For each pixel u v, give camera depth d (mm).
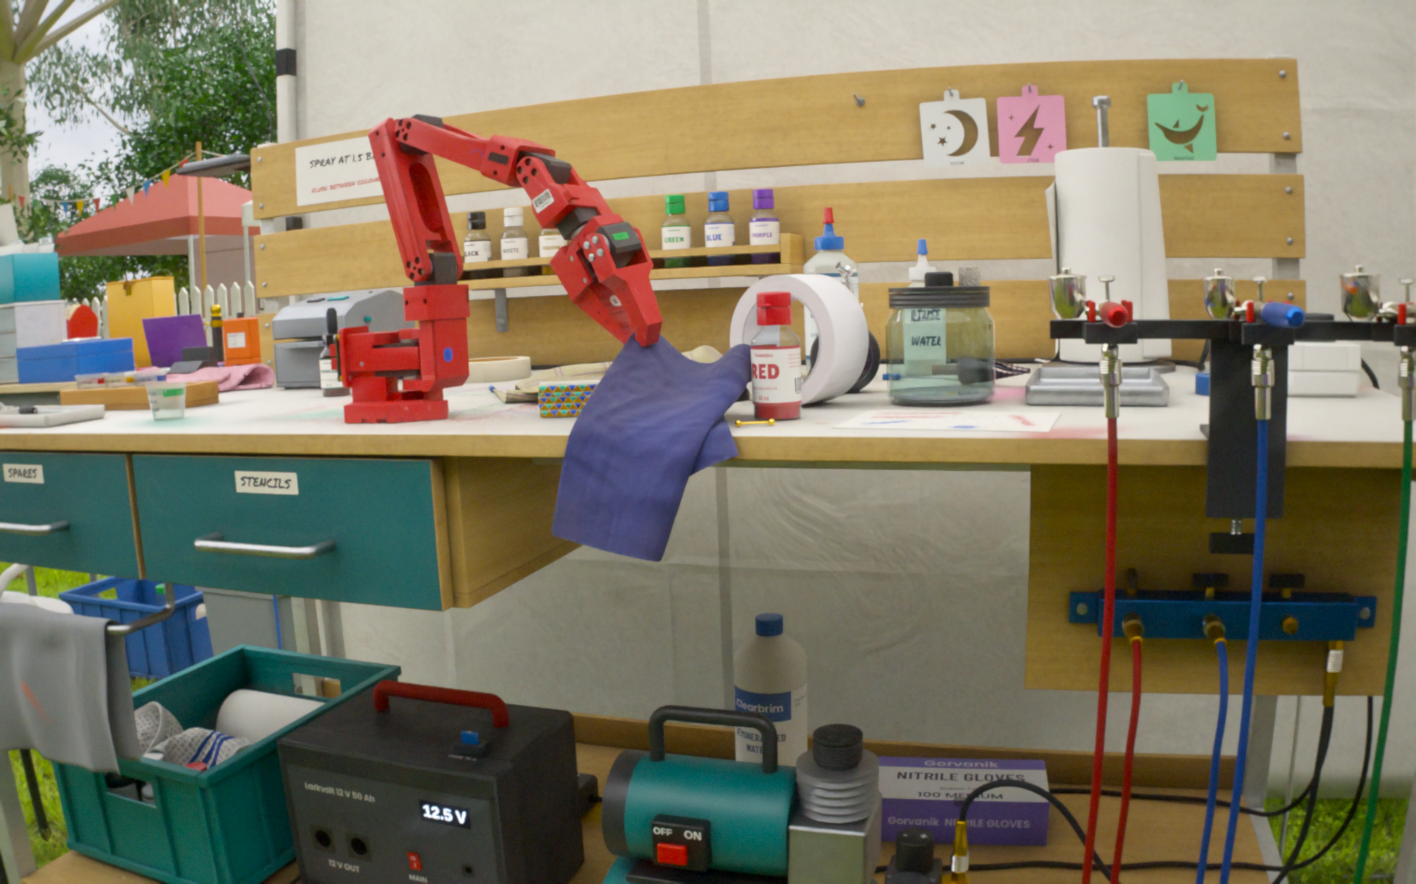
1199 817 1223
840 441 707
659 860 891
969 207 1268
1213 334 602
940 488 1544
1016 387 978
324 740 1117
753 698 1293
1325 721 729
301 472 861
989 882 1135
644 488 729
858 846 861
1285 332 539
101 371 2337
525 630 1805
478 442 796
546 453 778
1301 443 608
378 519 842
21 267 2387
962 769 1302
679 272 1320
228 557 904
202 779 1082
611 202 1418
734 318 901
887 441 696
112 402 1168
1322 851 1036
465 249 1439
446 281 891
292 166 1579
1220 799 1262
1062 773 1359
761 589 1656
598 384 792
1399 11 1223
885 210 1302
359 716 1187
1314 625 713
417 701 1234
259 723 1423
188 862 1127
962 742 1588
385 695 1205
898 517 1571
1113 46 1367
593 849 1266
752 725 914
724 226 1317
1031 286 1258
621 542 731
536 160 804
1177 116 1154
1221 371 609
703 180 1591
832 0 1486
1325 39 1266
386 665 1452
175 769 1098
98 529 960
